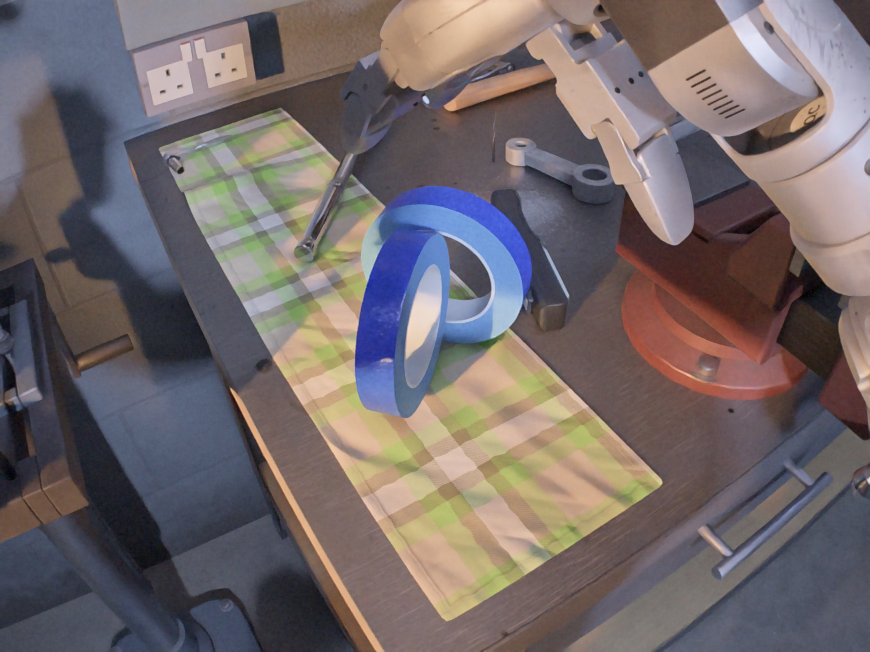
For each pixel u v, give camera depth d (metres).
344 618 1.026
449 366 0.499
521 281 0.454
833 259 0.199
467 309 0.505
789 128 0.206
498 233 0.441
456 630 0.352
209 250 0.614
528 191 0.675
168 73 0.764
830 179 0.181
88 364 0.683
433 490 0.421
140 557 1.278
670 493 0.413
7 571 1.093
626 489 0.416
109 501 1.148
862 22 1.056
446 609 0.361
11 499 0.340
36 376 0.400
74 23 0.688
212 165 0.733
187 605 1.251
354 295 0.561
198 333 1.058
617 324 0.530
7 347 0.416
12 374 0.437
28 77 0.692
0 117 0.697
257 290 0.568
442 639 0.348
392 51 0.261
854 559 1.267
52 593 1.193
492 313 0.482
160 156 0.759
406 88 0.296
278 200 0.672
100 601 1.241
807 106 0.204
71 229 0.838
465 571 0.378
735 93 0.179
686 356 0.479
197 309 0.553
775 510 1.141
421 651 0.343
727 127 0.197
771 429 0.446
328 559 0.386
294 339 0.523
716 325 0.474
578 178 0.650
